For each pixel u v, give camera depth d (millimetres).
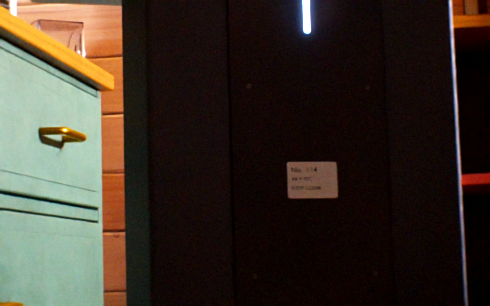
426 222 1097
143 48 1069
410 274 1086
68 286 1790
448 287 1094
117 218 2473
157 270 1030
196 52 1066
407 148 1103
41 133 1684
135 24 1105
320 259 1065
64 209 1816
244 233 1051
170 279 1032
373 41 1107
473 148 2363
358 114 1093
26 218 1617
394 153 1099
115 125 2500
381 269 1078
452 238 1101
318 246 1066
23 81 1628
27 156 1630
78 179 1872
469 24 2078
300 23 1092
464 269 1101
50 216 1796
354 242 1075
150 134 1047
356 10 1107
